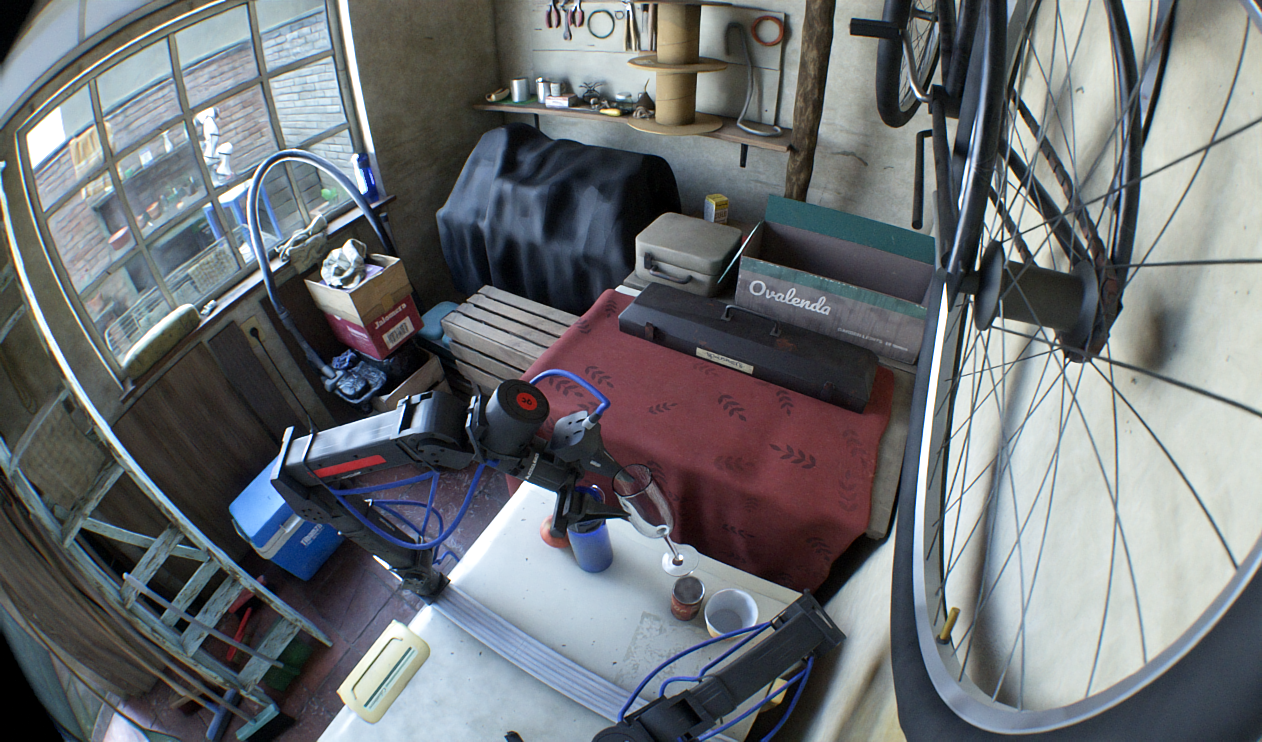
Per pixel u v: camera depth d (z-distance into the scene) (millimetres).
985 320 287
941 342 544
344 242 1831
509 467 537
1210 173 188
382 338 1686
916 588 376
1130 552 208
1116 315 249
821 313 1297
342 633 1427
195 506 1333
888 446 1072
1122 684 85
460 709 657
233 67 2744
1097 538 255
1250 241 144
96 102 627
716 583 874
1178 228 237
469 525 1856
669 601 845
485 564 881
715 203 1705
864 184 1851
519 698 687
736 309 1220
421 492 1952
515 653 735
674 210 1952
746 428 1106
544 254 1716
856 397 1115
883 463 1036
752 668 515
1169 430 212
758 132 1722
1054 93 581
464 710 657
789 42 1611
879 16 1395
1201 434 175
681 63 1600
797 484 994
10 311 457
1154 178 277
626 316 1303
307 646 1325
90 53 469
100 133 701
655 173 1738
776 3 1526
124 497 1004
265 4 3337
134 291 2317
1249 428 129
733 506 1060
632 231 1611
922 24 1341
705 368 1247
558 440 521
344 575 1613
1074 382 384
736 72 1767
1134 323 293
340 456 486
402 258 2172
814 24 1345
